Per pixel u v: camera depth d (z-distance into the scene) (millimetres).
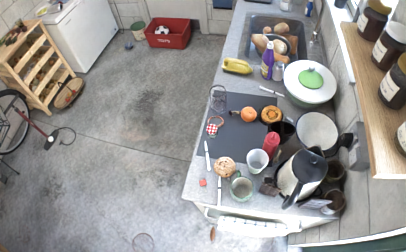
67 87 2091
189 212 1556
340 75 994
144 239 1417
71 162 1805
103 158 1840
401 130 324
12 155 1812
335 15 1119
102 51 2791
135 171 1768
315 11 1571
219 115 1030
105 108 2194
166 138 1966
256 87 1126
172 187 1683
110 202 1590
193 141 1941
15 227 1333
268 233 805
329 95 925
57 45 2167
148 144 1930
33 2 2017
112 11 2847
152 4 2699
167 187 1683
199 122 2062
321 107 1033
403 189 409
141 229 1465
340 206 684
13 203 1481
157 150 1892
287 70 1025
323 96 923
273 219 873
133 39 2907
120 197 1621
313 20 1488
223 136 962
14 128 1974
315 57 1248
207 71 2463
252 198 790
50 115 2137
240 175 774
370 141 362
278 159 858
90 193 1629
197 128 2022
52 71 2114
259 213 786
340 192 699
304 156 656
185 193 810
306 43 1329
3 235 1249
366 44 524
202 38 2833
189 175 857
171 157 1850
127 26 3028
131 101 2241
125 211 1550
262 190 775
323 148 872
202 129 988
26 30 1698
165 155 1862
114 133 2005
